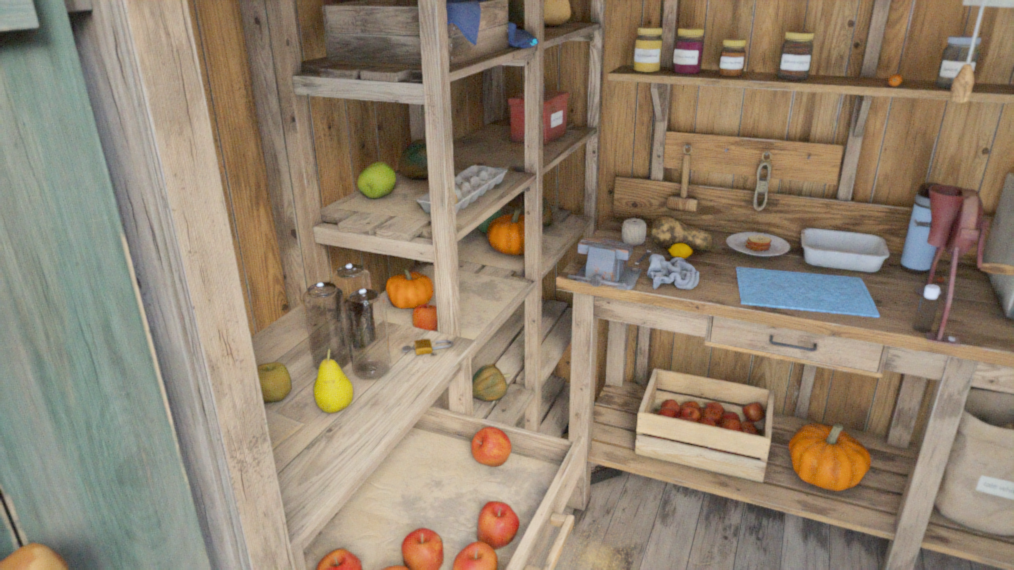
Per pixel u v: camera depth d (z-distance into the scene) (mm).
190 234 618
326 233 1572
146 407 583
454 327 1539
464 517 1302
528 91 1797
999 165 2034
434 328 1713
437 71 1306
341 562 1131
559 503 1298
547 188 2620
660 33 2093
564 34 1919
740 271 2052
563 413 2628
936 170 2101
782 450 2332
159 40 559
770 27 2123
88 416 546
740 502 2431
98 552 580
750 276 2020
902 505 1968
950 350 1689
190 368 641
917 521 1939
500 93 2432
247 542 755
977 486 1941
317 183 1738
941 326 1668
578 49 2373
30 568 466
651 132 2387
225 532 723
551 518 1249
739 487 2174
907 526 1957
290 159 1524
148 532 614
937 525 2038
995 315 1804
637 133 2407
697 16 2189
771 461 2283
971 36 1819
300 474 1104
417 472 1415
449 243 1452
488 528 1204
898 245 2152
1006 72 1941
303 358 1418
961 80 919
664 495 2465
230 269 669
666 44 2198
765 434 2140
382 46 1453
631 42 2297
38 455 522
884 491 2168
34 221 482
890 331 1735
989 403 2014
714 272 2058
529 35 1708
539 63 1763
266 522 780
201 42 1349
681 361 2688
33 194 477
